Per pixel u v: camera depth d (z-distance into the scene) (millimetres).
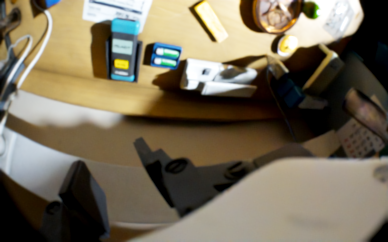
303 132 570
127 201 132
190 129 399
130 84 383
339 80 568
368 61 1347
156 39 312
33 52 209
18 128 128
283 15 314
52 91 243
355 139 408
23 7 118
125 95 355
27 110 179
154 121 374
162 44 315
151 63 339
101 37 271
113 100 327
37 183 62
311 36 392
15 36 141
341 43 448
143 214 126
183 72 387
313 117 590
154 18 278
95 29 253
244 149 407
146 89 399
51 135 197
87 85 318
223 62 399
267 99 584
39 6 150
